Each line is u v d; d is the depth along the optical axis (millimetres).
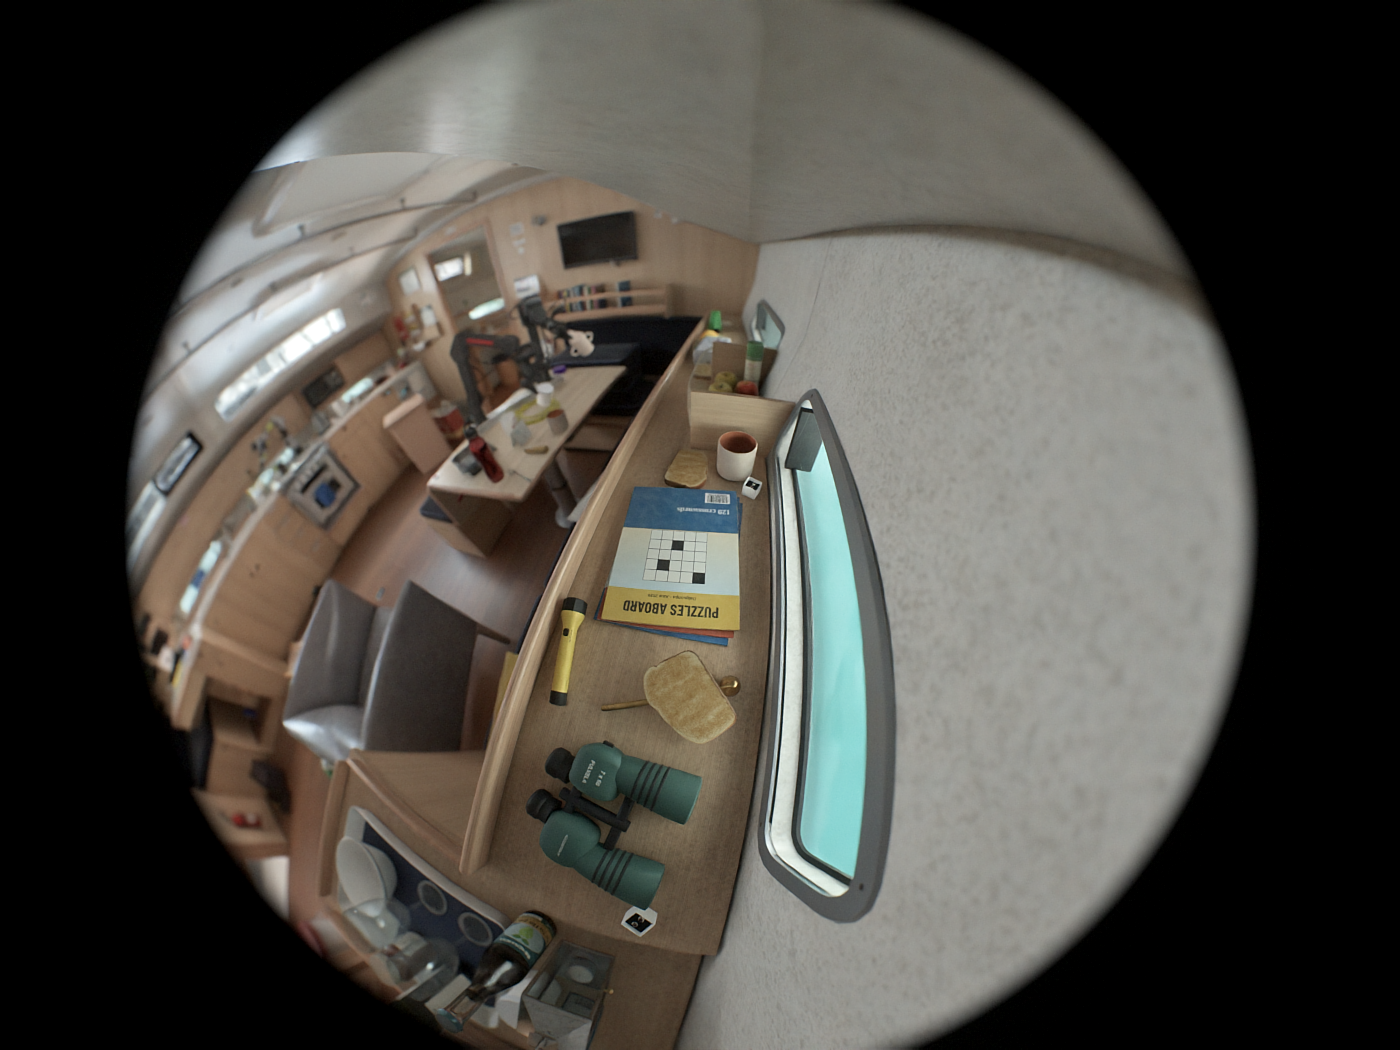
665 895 176
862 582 232
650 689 318
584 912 149
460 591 1403
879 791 124
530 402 1260
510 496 853
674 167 152
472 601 1370
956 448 149
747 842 222
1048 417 73
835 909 82
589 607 422
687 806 217
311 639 480
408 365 1939
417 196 453
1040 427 79
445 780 357
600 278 1460
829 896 95
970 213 65
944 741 106
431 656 698
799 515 459
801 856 164
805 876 129
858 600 230
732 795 264
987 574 114
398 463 2062
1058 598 65
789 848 179
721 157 103
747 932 118
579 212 1072
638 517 515
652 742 307
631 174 210
